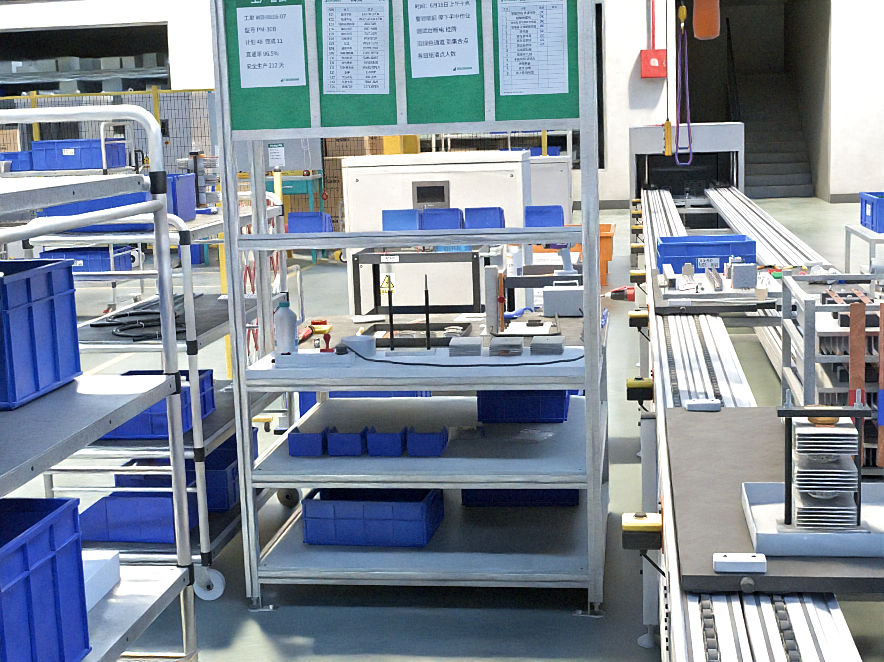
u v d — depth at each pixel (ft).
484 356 13.283
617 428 20.579
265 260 13.862
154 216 8.640
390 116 12.503
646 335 18.468
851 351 8.305
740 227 27.878
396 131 12.482
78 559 7.429
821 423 7.250
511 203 24.143
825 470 7.146
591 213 12.337
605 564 14.448
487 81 12.303
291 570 13.341
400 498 14.702
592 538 12.840
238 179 45.830
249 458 13.196
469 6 12.236
